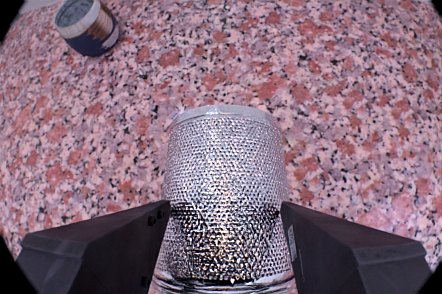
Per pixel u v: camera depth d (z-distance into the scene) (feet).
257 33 1.185
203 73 1.149
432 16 1.129
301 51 1.130
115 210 0.998
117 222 0.277
